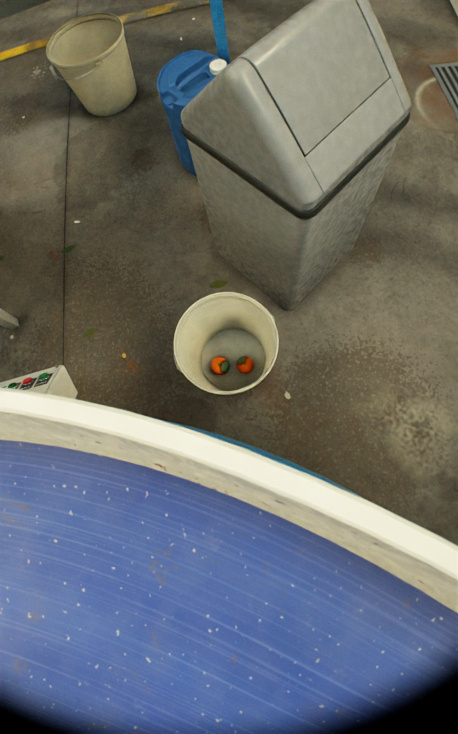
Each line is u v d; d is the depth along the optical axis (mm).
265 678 375
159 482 460
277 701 365
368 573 394
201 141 822
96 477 474
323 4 601
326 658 373
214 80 635
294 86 620
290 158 658
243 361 1244
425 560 295
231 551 424
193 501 448
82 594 433
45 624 427
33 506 475
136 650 404
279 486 330
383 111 711
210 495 447
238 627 398
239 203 927
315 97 642
